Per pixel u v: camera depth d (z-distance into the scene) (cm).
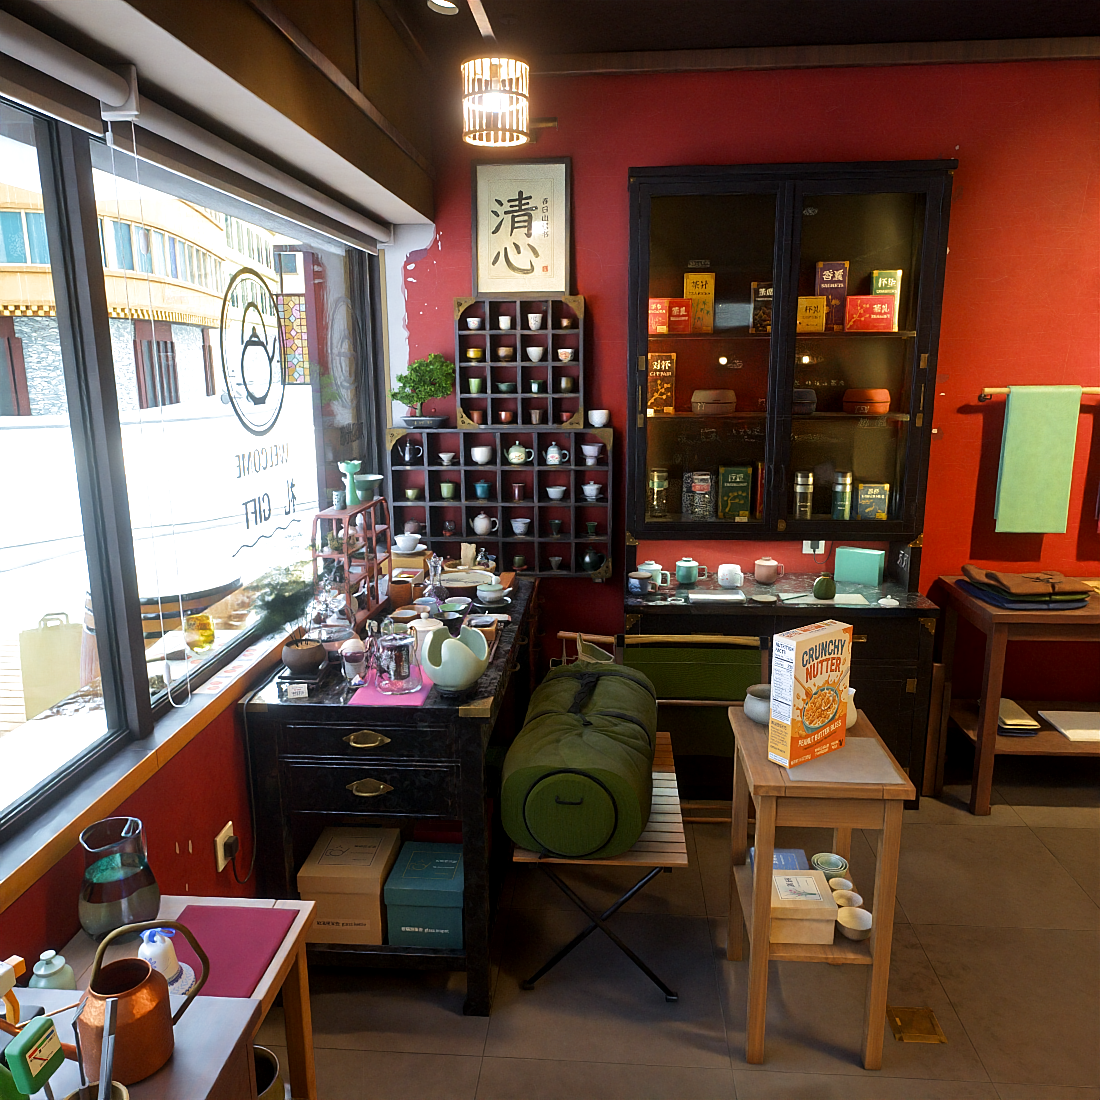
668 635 317.3
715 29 307.1
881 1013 210.0
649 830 238.9
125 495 177.4
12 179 464.4
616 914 273.7
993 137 328.7
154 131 174.4
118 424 174.7
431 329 358.9
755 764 207.5
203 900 157.4
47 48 133.8
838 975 246.2
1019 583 314.7
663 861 224.3
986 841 312.7
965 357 345.9
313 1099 161.7
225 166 207.5
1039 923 267.7
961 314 342.7
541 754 225.1
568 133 339.3
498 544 376.0
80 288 164.7
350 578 268.4
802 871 224.8
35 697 423.1
